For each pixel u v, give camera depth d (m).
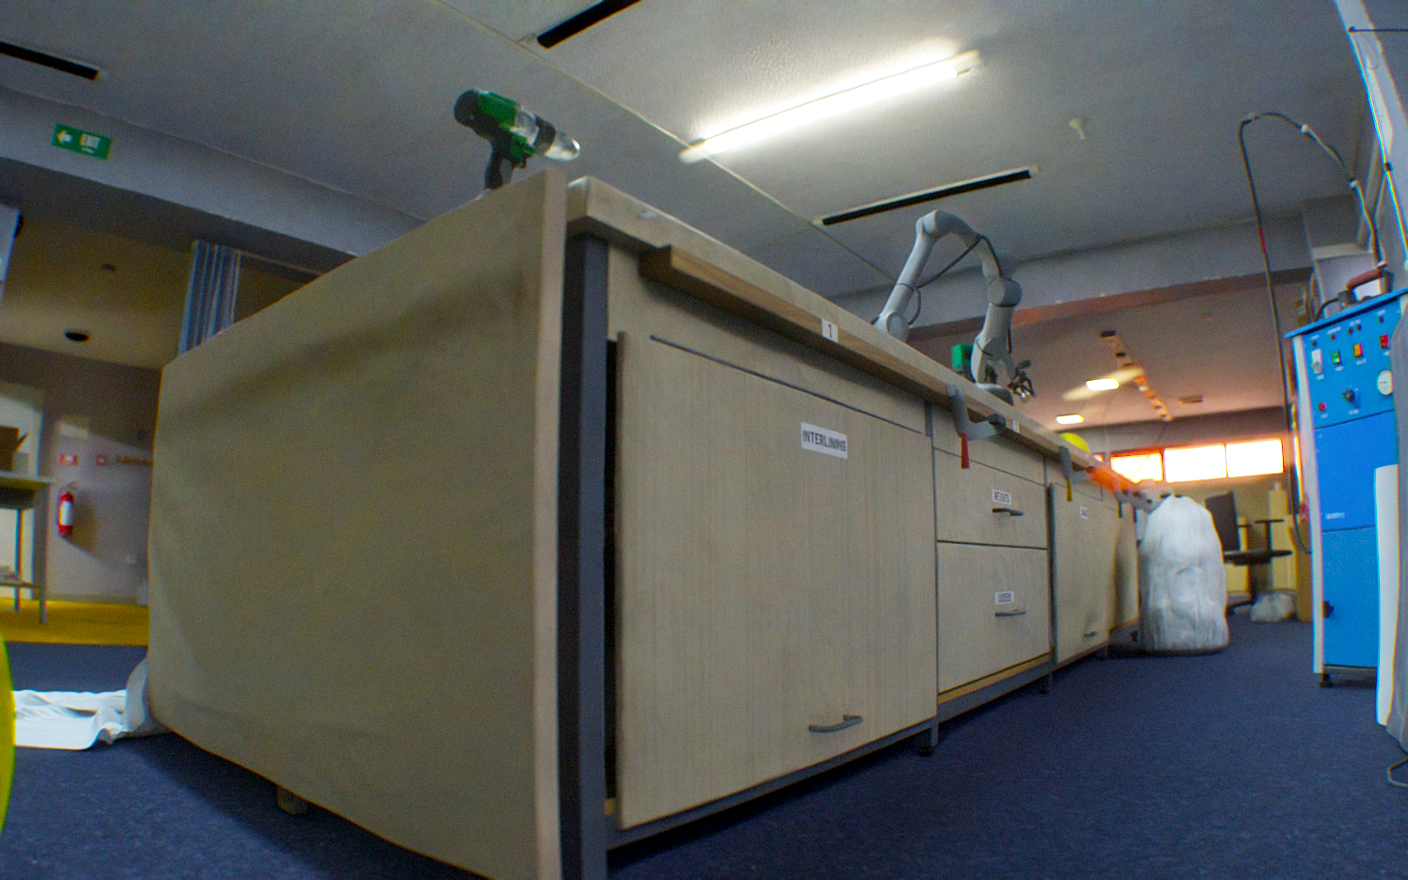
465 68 3.045
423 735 0.907
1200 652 3.115
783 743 1.173
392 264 1.052
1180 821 1.038
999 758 1.593
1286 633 3.659
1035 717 2.041
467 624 0.874
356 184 3.970
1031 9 2.627
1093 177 3.881
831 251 5.015
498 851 0.814
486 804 0.831
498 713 0.832
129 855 0.836
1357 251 3.599
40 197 2.989
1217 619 3.089
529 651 0.813
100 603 6.685
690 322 1.108
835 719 1.296
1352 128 3.018
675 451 1.031
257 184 3.620
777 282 1.241
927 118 3.447
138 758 1.337
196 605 1.375
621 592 0.939
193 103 3.034
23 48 2.319
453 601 0.892
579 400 0.934
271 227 3.682
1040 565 2.420
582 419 0.932
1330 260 3.727
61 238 4.153
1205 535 3.200
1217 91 2.967
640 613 0.952
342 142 3.538
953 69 2.985
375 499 1.011
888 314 1.863
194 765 1.355
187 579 1.415
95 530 6.732
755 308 1.156
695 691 1.019
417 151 3.686
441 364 0.954
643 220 0.999
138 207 3.264
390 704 0.954
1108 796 1.227
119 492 6.971
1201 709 1.908
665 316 1.067
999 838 1.074
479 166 3.875
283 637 1.135
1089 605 2.914
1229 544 5.188
